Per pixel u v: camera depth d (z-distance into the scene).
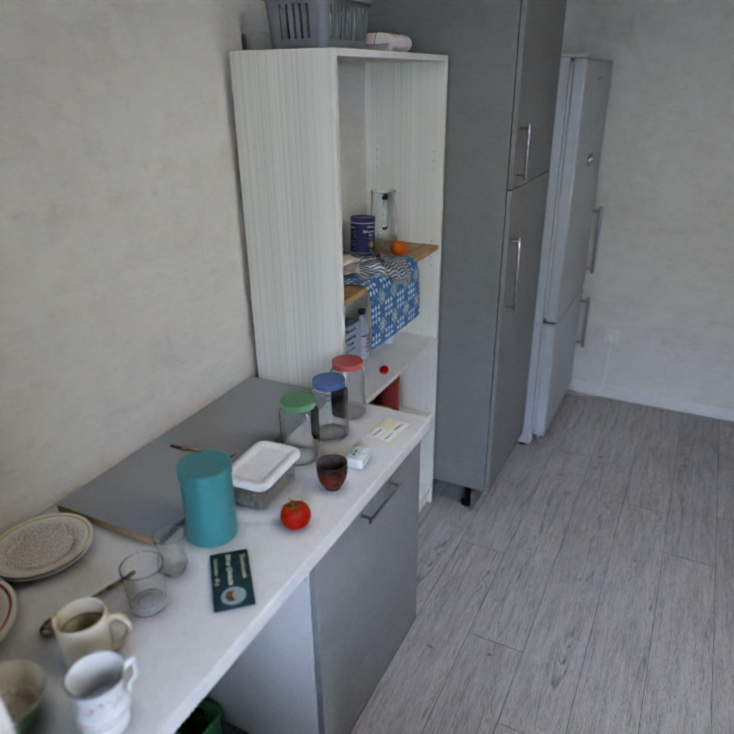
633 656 2.170
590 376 3.923
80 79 1.352
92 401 1.534
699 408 3.687
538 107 2.414
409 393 2.795
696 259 3.416
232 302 1.943
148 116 1.531
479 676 2.104
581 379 3.957
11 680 1.011
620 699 2.021
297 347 1.977
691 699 2.019
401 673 2.118
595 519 2.843
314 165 1.715
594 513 2.882
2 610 1.152
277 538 1.366
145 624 1.154
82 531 1.355
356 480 1.560
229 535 1.352
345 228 2.431
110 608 1.190
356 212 2.486
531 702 2.015
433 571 2.554
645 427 3.580
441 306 2.592
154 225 1.609
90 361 1.508
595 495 3.005
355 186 2.442
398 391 2.714
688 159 3.261
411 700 2.026
